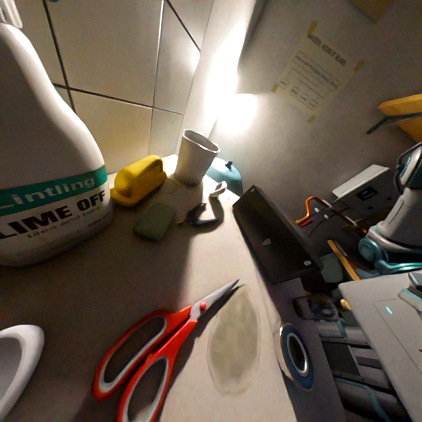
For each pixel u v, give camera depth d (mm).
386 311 274
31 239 105
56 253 135
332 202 779
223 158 852
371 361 348
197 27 246
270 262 268
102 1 126
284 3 452
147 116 258
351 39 455
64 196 105
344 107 557
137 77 198
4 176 72
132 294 151
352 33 448
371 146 605
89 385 101
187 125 450
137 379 108
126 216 213
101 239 173
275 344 190
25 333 88
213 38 315
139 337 131
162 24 188
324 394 181
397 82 480
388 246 316
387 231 314
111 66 162
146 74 208
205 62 340
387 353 247
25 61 63
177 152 502
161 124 312
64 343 108
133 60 180
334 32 457
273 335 201
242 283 238
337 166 692
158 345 134
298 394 165
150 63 204
